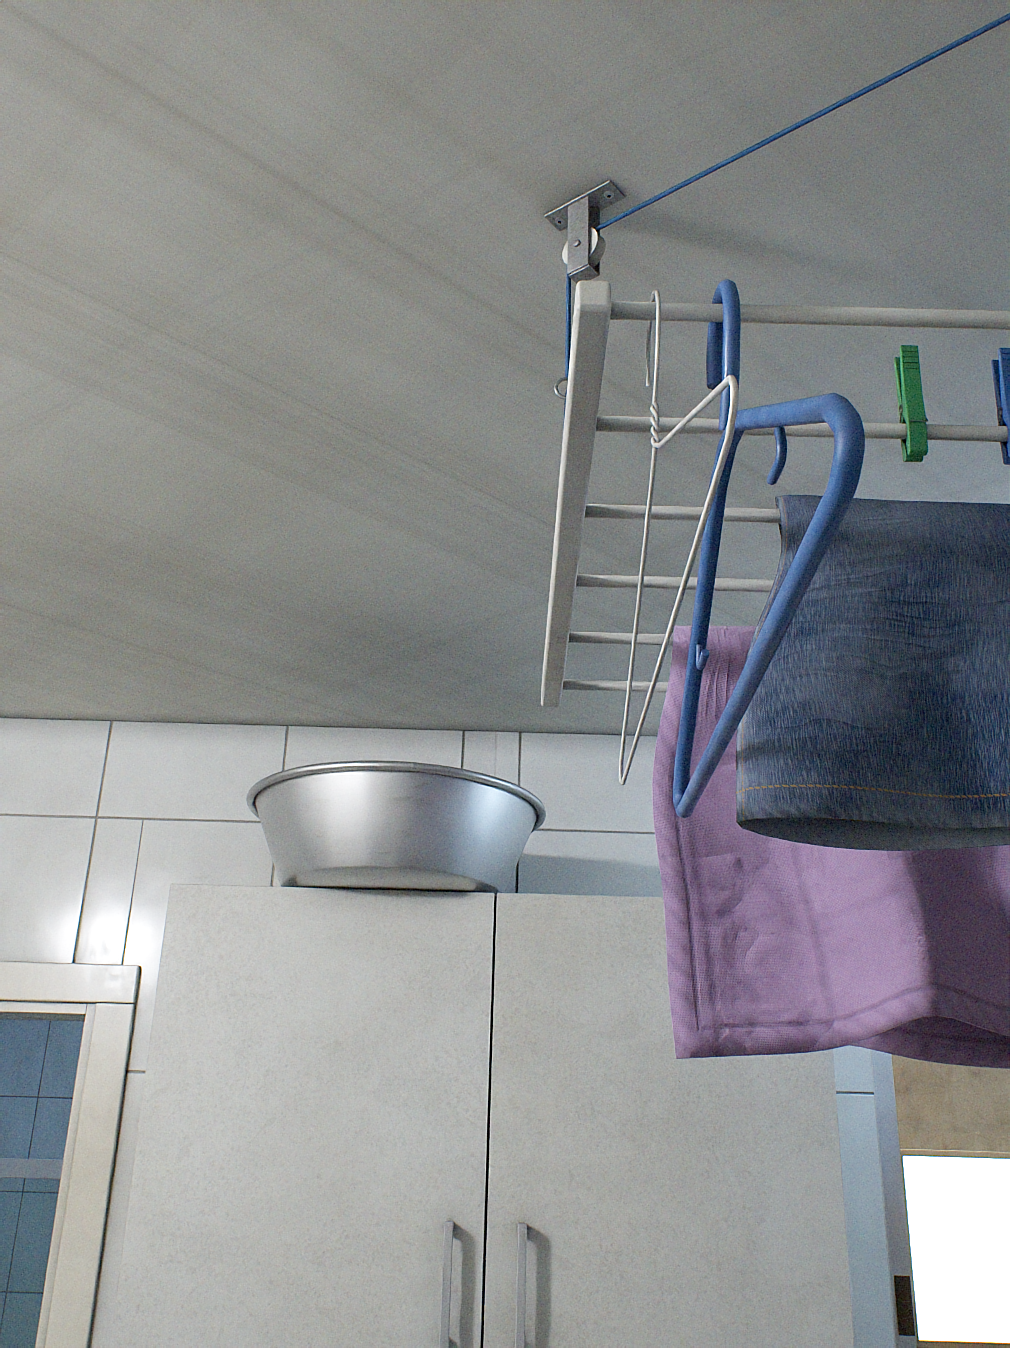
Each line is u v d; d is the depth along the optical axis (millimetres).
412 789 1660
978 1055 927
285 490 1426
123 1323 1515
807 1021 898
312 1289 1530
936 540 798
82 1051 1944
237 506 1463
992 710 759
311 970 1677
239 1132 1599
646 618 1714
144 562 1601
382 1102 1613
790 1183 1578
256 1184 1575
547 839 2076
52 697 2058
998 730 754
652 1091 1620
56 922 2021
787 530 817
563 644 1015
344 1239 1551
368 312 1133
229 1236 1552
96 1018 1951
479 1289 1531
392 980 1672
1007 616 776
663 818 954
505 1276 1536
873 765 736
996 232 1018
